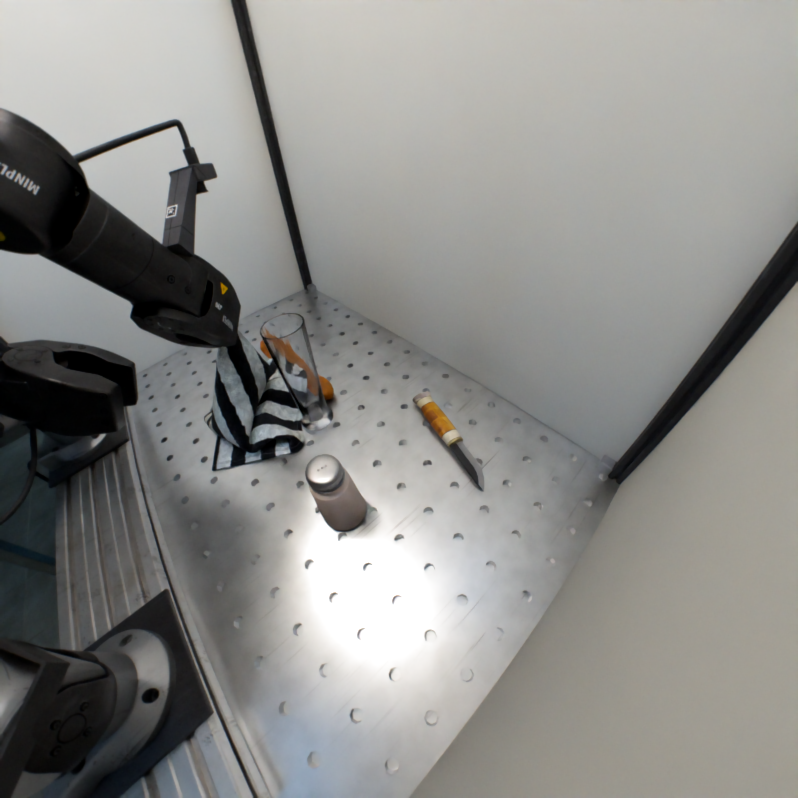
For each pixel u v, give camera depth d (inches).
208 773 7.04
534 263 12.98
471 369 20.45
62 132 13.37
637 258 9.72
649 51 6.37
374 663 10.22
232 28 15.95
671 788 2.10
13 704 4.35
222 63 16.75
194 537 13.76
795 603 2.27
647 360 11.38
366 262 22.42
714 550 4.02
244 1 15.08
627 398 12.96
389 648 10.59
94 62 12.73
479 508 14.64
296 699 9.36
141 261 8.57
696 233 8.00
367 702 9.33
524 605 11.41
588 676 4.84
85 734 5.04
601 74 7.40
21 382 9.14
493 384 19.62
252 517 14.58
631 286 10.41
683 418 10.47
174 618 9.74
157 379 22.81
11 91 11.17
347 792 7.55
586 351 13.41
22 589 38.03
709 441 6.80
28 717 4.36
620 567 7.31
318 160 19.52
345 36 12.33
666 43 6.05
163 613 9.83
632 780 2.49
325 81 14.89
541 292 13.55
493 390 19.93
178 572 12.52
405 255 18.94
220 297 12.71
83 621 9.59
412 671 10.00
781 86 5.11
